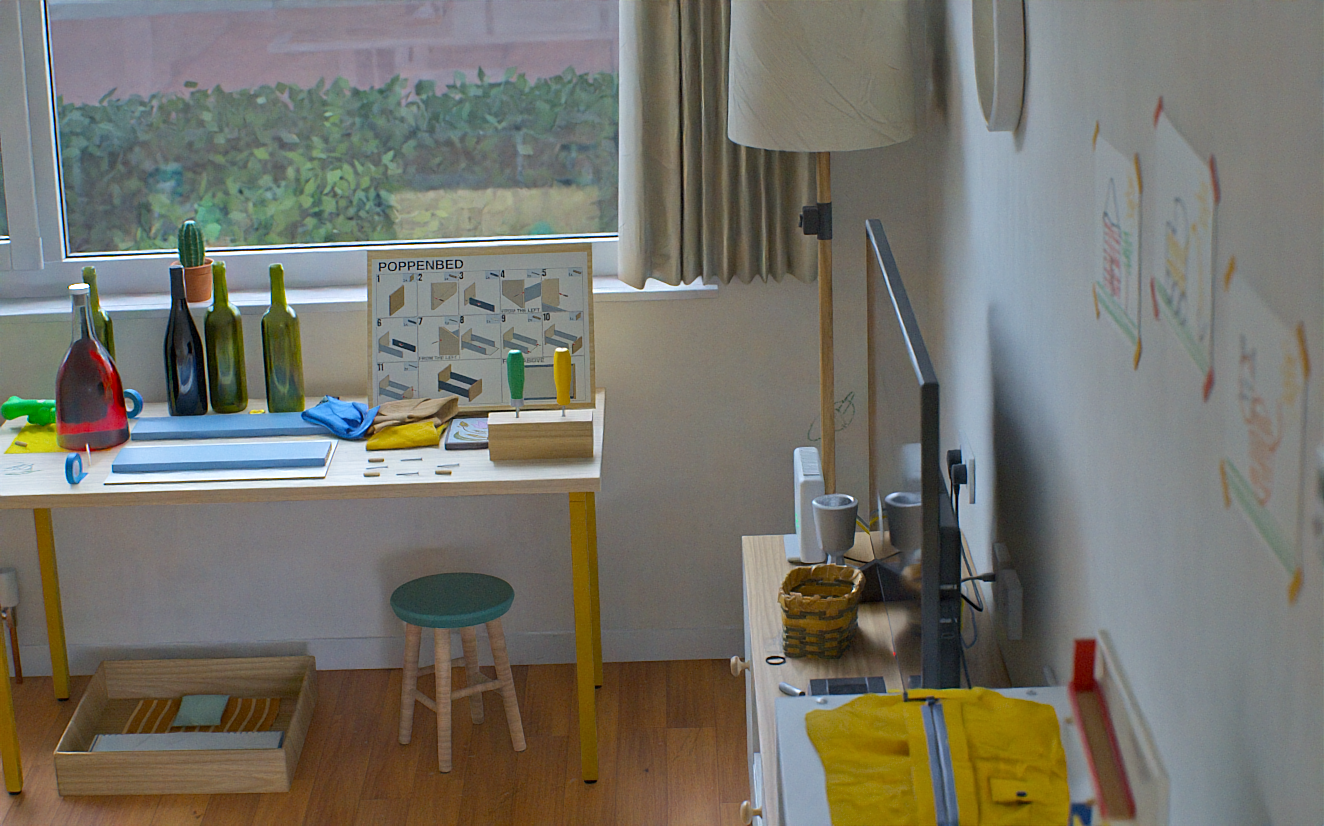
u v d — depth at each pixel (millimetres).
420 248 5159
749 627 4398
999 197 4070
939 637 3589
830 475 5053
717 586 5499
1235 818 2402
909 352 3649
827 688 4018
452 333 5124
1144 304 2818
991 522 4328
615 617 5518
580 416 4860
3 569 5441
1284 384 2153
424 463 4851
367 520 5454
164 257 5393
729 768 5011
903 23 4742
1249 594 2323
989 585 4384
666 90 5106
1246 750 2349
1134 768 2314
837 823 3002
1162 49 2650
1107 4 2977
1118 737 2400
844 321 5335
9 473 4872
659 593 5503
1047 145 3517
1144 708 2891
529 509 5448
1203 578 2535
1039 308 3659
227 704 5352
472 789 4956
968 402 4624
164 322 5329
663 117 5133
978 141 4325
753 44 4719
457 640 5519
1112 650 2472
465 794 4936
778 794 3406
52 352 5346
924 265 5302
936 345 5175
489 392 5101
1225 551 2425
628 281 5238
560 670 5504
